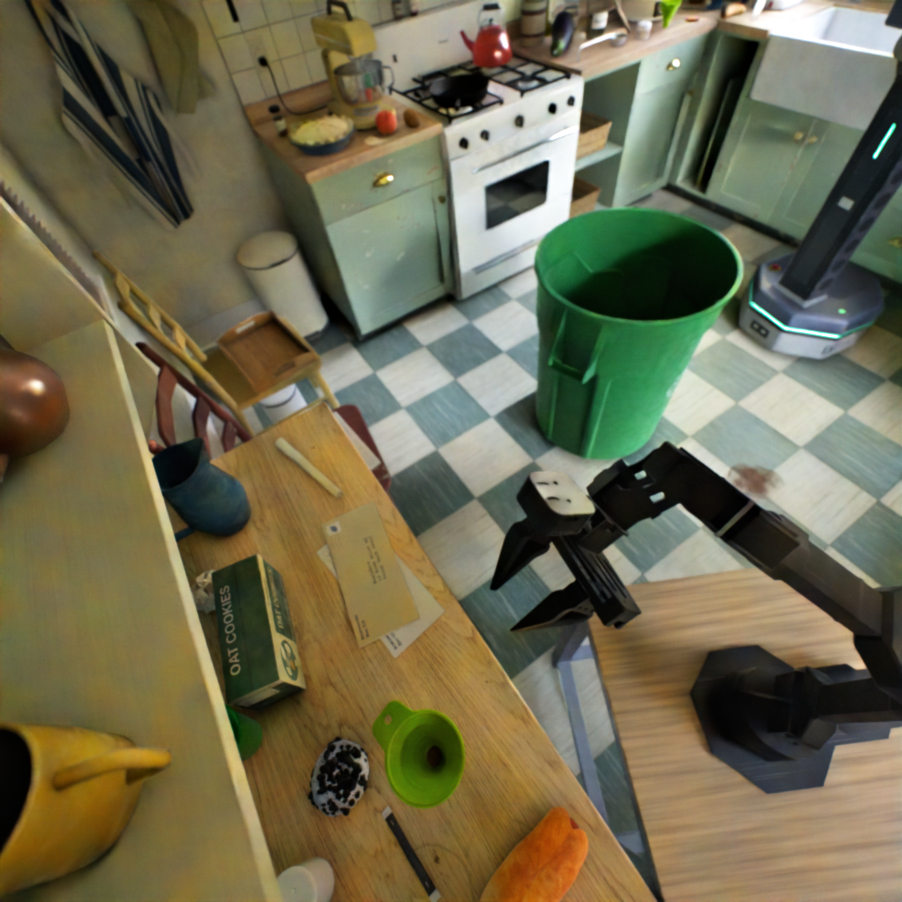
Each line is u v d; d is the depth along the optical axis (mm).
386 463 1989
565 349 1489
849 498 1706
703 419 1973
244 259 2130
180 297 2307
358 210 1894
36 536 443
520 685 1445
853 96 1993
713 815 687
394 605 747
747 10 2312
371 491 882
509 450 1970
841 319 1908
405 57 2093
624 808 1249
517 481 1877
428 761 623
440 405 2155
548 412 1803
